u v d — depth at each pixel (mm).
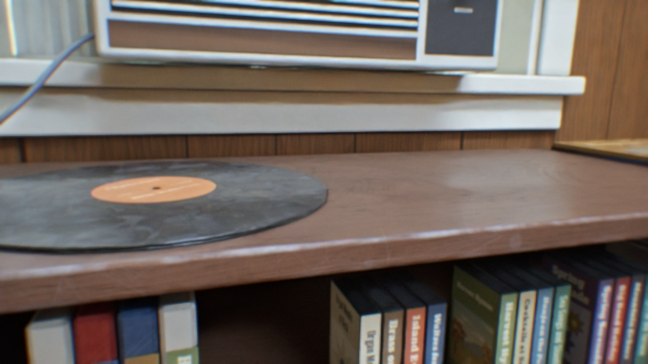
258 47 513
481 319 404
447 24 581
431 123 707
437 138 731
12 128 533
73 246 258
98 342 281
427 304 358
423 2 567
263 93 617
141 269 251
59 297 241
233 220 313
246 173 478
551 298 396
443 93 705
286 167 541
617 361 442
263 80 592
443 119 713
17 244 260
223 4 493
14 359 463
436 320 361
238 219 316
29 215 316
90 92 551
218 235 283
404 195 412
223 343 496
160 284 256
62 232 282
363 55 554
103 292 247
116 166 503
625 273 429
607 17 791
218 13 494
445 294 623
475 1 587
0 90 522
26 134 539
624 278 420
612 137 848
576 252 481
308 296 609
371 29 552
